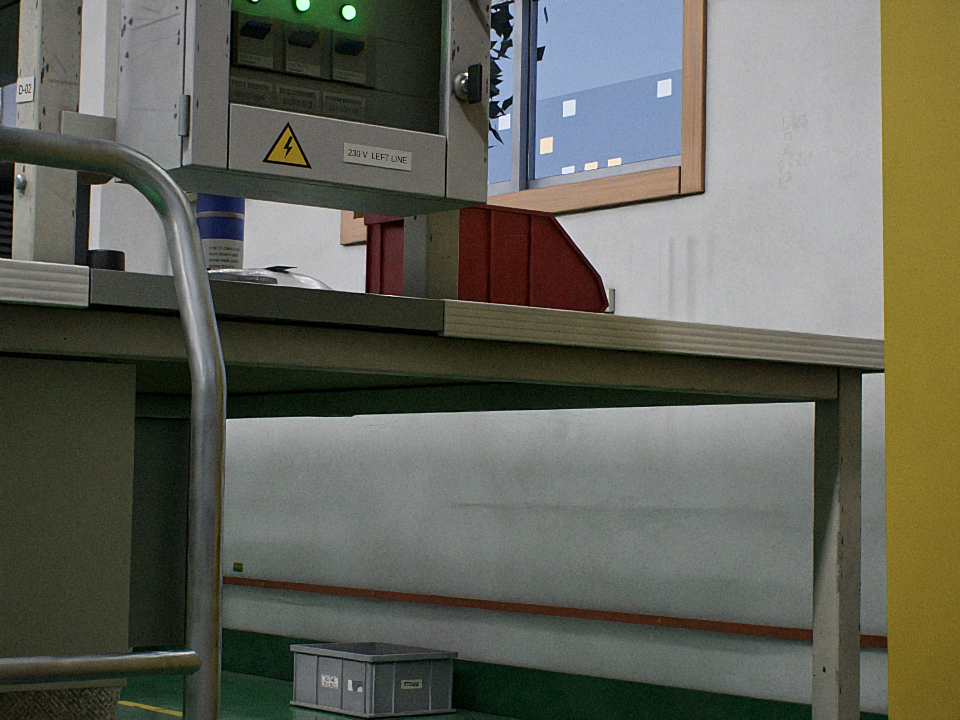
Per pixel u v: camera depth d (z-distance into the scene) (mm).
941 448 1338
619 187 5196
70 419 1731
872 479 4503
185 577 3378
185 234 1451
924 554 1340
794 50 4761
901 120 1368
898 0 1375
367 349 1831
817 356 2161
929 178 1354
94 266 1884
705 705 4865
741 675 4792
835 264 4624
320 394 3062
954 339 1337
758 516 4775
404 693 5414
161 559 3346
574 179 5484
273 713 5434
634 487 5124
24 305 1624
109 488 1752
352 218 6174
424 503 5831
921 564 1341
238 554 6631
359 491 6096
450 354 1890
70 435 1731
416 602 5837
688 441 4976
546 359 1963
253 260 6653
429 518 5808
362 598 6054
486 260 2109
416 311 1830
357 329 1828
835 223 4630
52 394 1721
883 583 4462
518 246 2137
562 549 5334
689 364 2083
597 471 5239
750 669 4769
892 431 1359
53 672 1325
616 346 1981
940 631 1330
